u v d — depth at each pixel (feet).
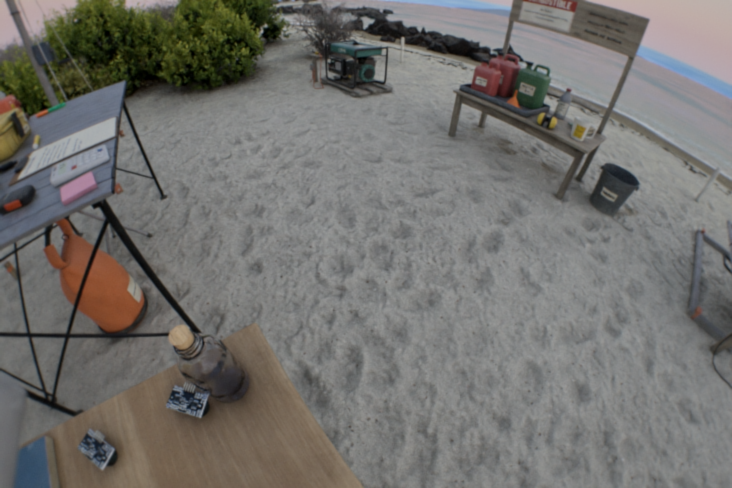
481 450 2.530
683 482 1.931
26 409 2.194
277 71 12.591
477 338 3.481
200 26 9.256
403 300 3.870
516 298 3.927
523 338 3.472
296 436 0.686
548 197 5.821
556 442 2.521
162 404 0.697
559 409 2.784
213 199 5.277
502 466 2.398
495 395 2.954
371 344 3.403
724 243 5.133
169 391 0.729
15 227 1.185
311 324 3.556
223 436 0.663
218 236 4.572
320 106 8.890
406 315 3.707
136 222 4.745
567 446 2.474
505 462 2.425
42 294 3.407
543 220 5.233
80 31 9.108
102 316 2.795
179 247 4.353
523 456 2.452
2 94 6.107
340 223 4.901
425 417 2.798
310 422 0.716
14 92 5.799
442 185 5.852
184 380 0.760
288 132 7.415
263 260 4.256
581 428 2.597
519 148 7.475
